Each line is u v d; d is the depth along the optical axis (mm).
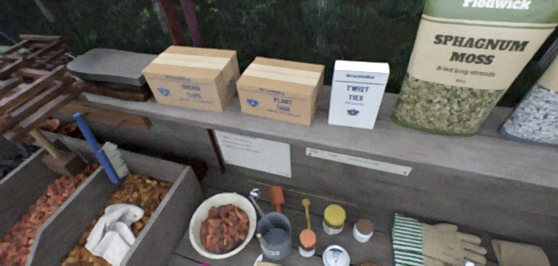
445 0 352
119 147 1101
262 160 900
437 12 362
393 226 819
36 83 469
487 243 775
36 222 863
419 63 412
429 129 479
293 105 498
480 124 448
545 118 407
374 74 420
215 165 1040
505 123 458
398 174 737
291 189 959
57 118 1201
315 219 869
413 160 444
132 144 1101
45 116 491
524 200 657
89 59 642
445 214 797
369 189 829
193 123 573
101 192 863
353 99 464
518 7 329
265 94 505
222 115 567
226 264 787
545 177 402
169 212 760
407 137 481
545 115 404
